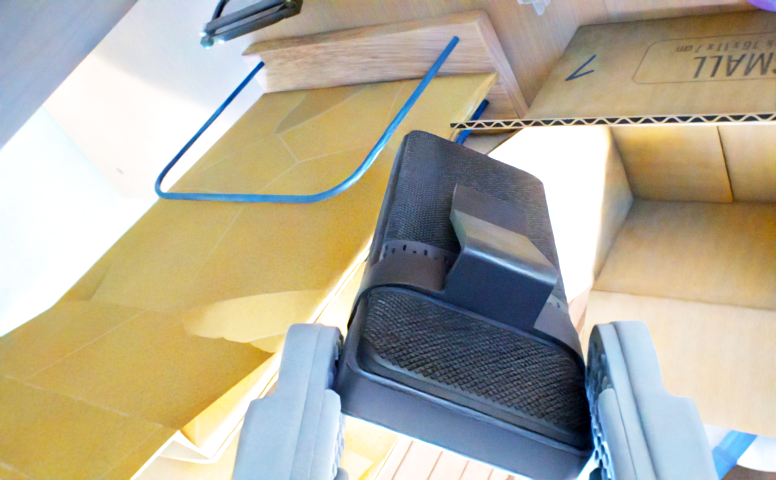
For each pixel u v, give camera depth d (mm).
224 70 534
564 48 392
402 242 200
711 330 370
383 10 428
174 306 339
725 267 382
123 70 592
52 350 348
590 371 182
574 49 364
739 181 398
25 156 697
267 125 449
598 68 346
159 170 683
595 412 176
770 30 317
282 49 472
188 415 280
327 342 170
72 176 732
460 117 386
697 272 387
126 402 297
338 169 379
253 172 407
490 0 391
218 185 412
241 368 299
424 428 161
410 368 159
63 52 135
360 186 364
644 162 414
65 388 320
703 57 322
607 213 412
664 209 424
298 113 445
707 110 299
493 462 163
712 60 318
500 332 178
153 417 284
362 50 440
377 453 354
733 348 363
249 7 428
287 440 147
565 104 337
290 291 325
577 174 382
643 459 141
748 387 357
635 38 350
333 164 384
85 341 343
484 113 433
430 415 159
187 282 349
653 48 340
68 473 273
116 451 274
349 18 444
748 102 293
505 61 411
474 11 397
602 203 407
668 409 149
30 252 706
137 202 785
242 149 433
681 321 378
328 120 420
